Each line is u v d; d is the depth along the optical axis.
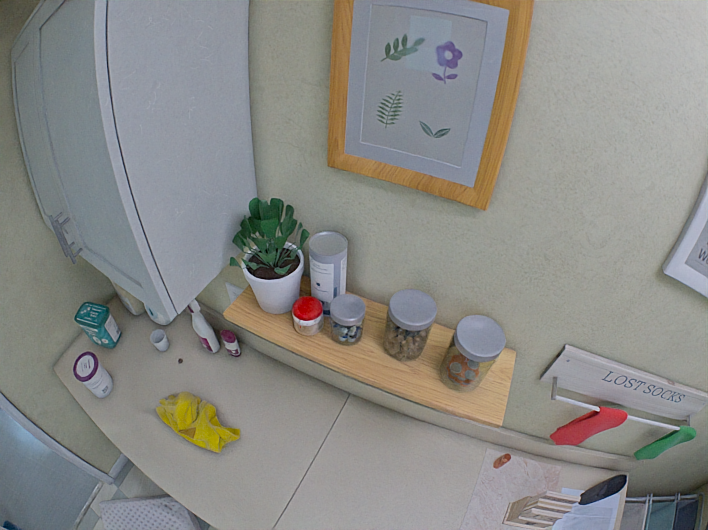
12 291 0.700
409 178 0.540
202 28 0.382
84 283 1.085
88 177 0.426
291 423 0.989
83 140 0.369
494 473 0.885
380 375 0.644
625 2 0.217
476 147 0.466
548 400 0.762
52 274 0.902
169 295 0.558
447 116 0.455
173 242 0.529
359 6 0.384
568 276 0.540
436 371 0.657
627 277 0.481
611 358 0.597
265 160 0.655
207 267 0.641
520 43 0.334
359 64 0.450
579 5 0.265
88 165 0.404
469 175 0.499
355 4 0.384
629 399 0.619
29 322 0.804
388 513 0.796
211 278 0.664
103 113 0.304
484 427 0.917
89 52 0.240
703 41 0.162
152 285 0.517
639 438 0.708
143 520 1.125
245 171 0.653
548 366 0.684
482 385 0.636
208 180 0.561
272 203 0.634
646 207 0.395
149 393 0.982
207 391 1.031
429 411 0.968
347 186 0.620
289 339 0.689
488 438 0.951
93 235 0.561
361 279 0.758
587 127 0.378
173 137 0.444
